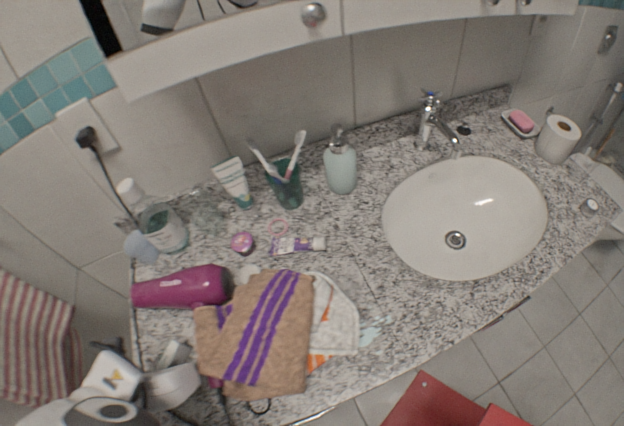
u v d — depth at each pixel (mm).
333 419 991
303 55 512
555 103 1074
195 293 441
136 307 446
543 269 515
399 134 763
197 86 461
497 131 790
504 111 815
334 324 442
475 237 758
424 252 731
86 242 557
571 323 1154
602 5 730
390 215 718
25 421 106
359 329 440
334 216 625
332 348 418
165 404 282
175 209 608
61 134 374
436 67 670
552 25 716
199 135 532
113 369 241
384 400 1036
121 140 452
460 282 515
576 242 545
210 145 560
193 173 588
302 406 388
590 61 962
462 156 753
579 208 602
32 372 247
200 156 567
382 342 454
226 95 501
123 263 668
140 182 535
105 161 460
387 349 446
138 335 449
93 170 457
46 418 128
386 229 694
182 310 491
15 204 384
